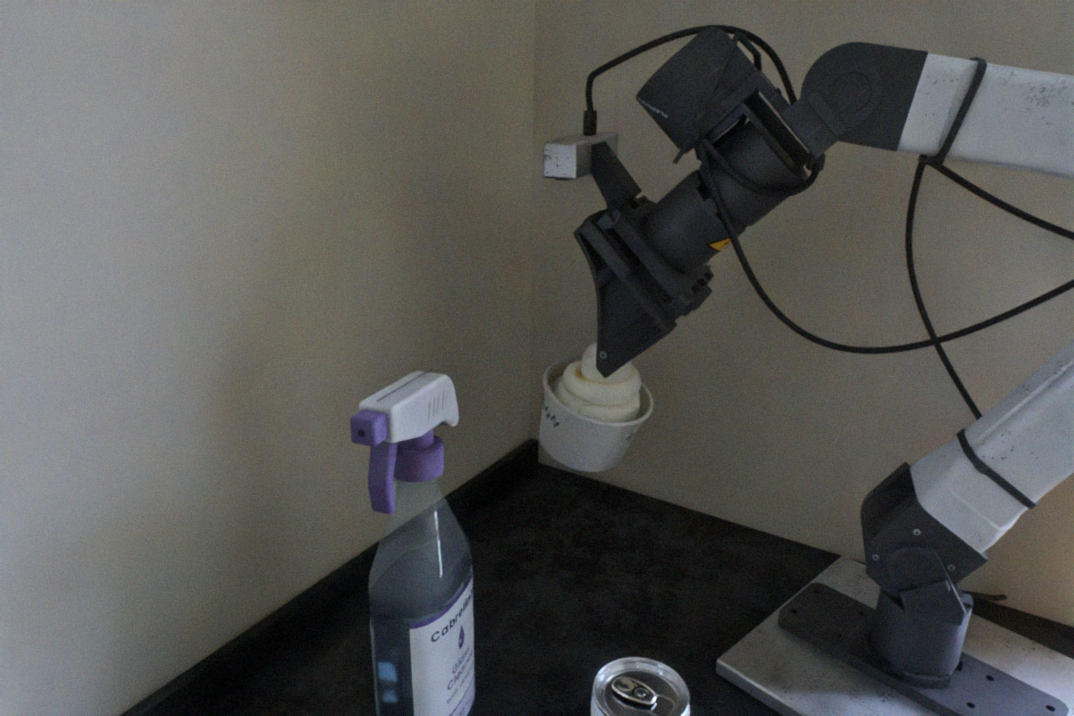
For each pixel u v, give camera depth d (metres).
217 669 0.574
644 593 0.703
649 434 0.851
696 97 0.491
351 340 0.648
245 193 0.531
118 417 0.484
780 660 0.603
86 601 0.489
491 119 0.755
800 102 0.461
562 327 0.874
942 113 0.446
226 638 0.594
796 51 0.660
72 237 0.439
